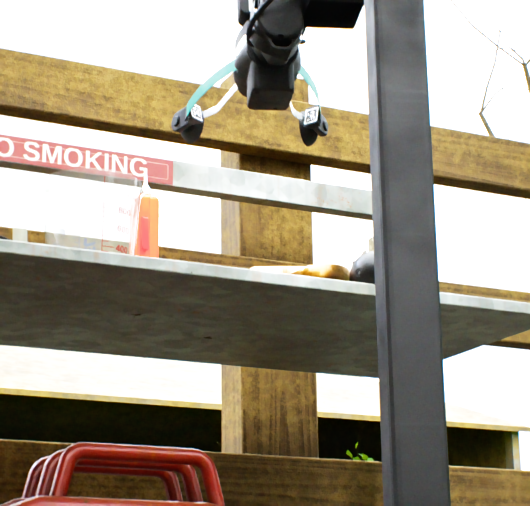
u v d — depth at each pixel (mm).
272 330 1725
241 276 1506
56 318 1653
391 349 914
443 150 2261
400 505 885
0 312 1622
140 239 1806
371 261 1648
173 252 1996
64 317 1648
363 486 2030
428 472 893
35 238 1909
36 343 1776
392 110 963
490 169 2293
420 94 969
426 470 893
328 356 1872
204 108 2083
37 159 1843
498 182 2293
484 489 2121
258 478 1960
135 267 1453
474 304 1632
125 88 2033
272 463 1976
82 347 1801
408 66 974
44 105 1968
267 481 1965
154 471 1672
